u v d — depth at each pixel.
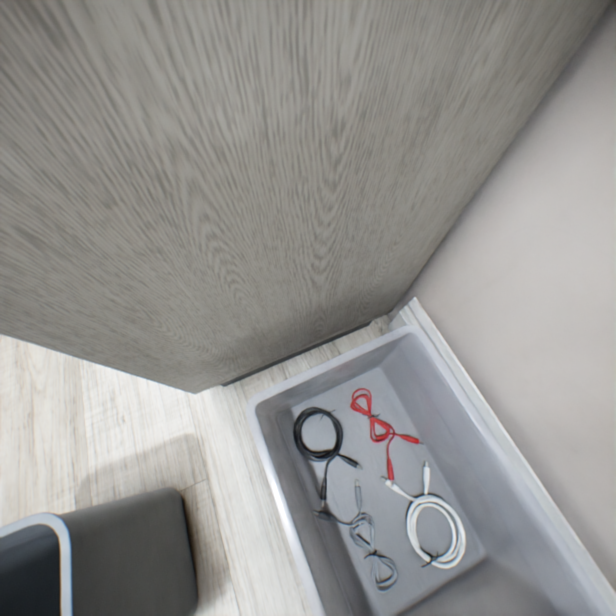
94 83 0.096
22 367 0.589
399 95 0.148
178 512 0.453
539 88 0.186
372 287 0.385
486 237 0.305
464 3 0.122
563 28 0.153
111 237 0.151
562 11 0.144
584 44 0.181
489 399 0.402
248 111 0.124
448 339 0.441
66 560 0.234
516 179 0.252
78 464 0.511
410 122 0.166
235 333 0.330
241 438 0.523
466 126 0.188
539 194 0.239
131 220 0.147
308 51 0.114
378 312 0.512
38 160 0.109
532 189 0.243
